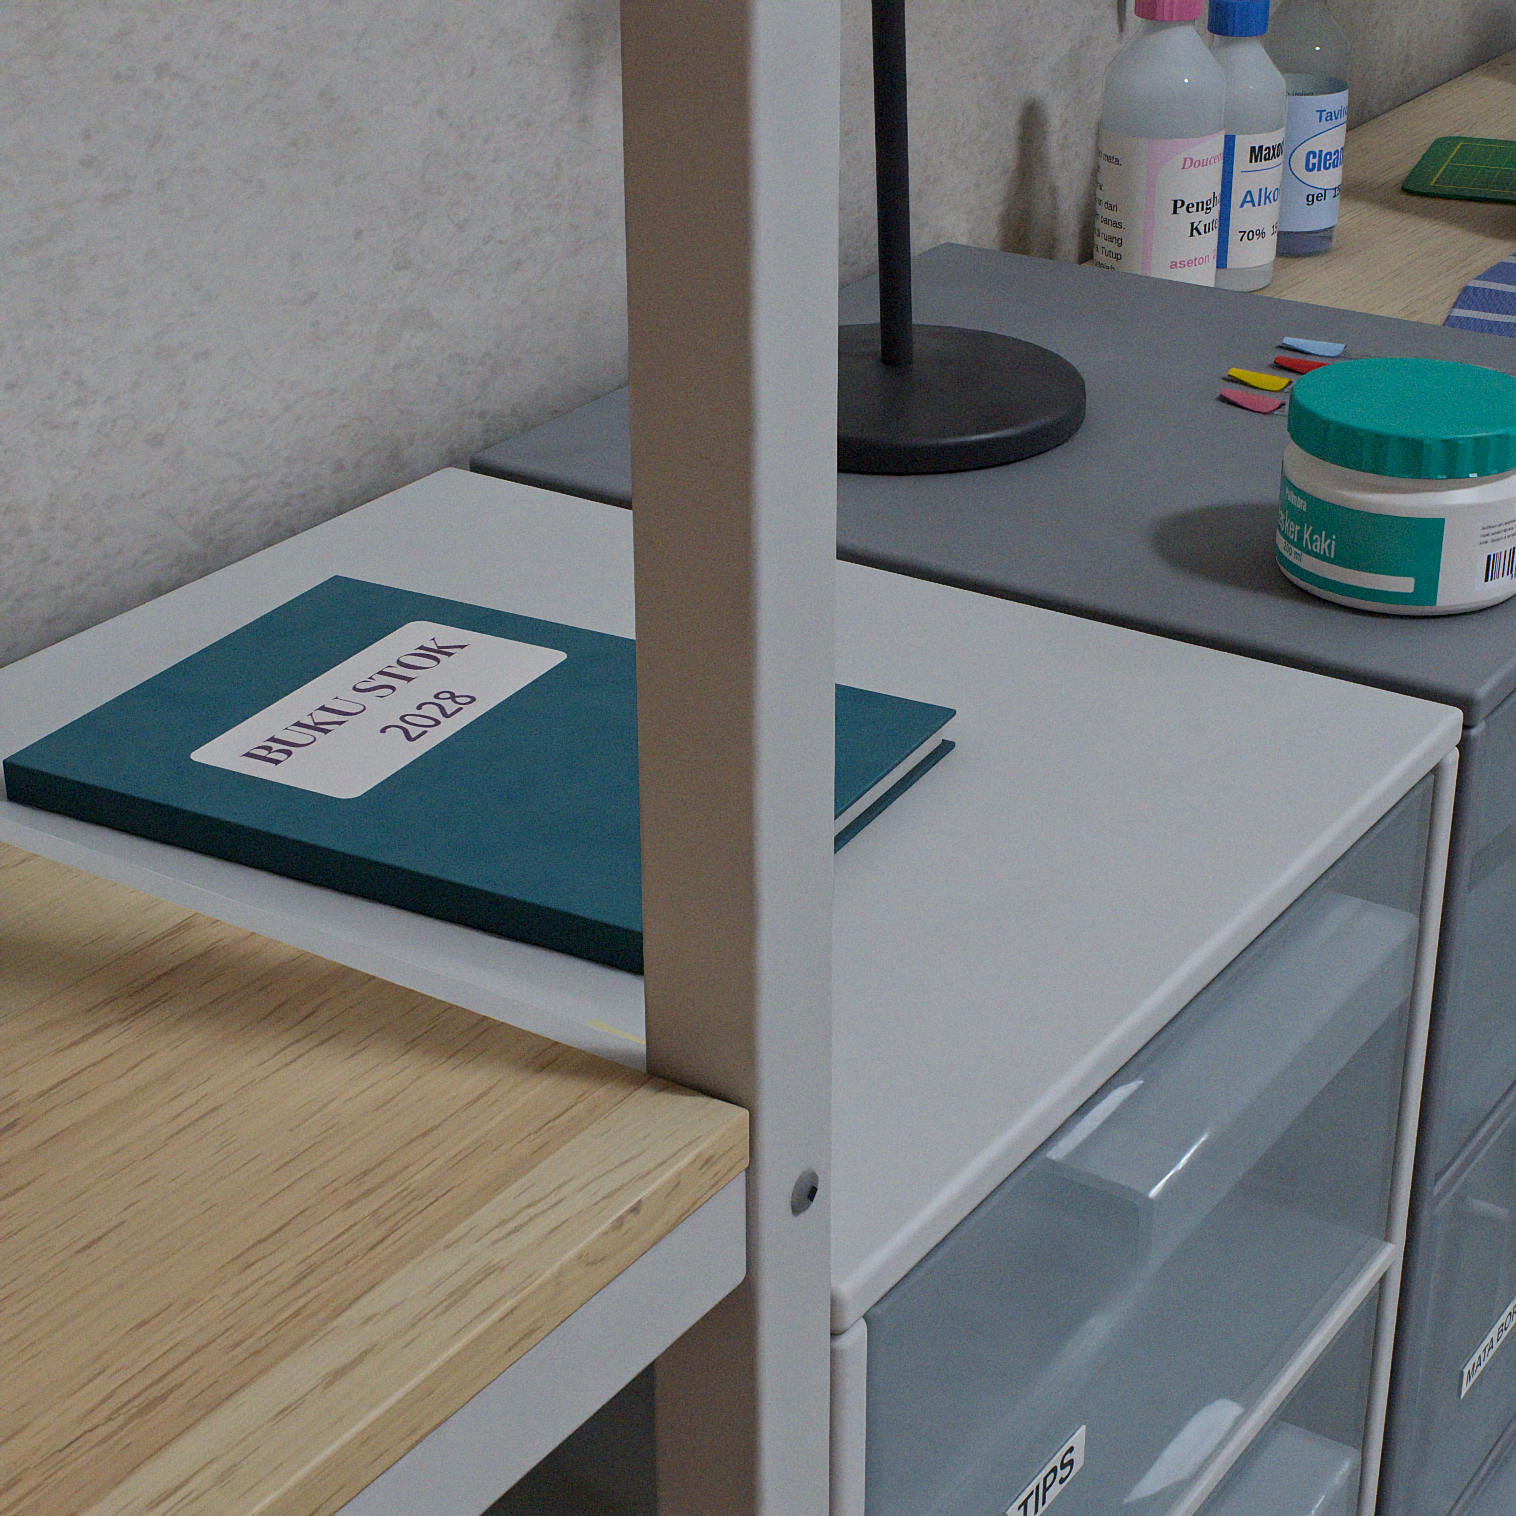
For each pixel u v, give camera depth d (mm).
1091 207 1435
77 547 904
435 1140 487
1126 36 1422
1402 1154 891
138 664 867
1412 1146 895
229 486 956
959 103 1300
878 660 867
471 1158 482
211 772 772
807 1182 515
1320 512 893
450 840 736
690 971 494
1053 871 744
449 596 914
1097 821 770
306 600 881
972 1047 666
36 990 534
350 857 730
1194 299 1203
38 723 830
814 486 462
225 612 904
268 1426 420
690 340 444
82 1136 489
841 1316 584
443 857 727
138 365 907
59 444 887
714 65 423
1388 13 1697
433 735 793
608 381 1123
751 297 435
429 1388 432
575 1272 460
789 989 495
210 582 926
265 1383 429
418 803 755
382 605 877
